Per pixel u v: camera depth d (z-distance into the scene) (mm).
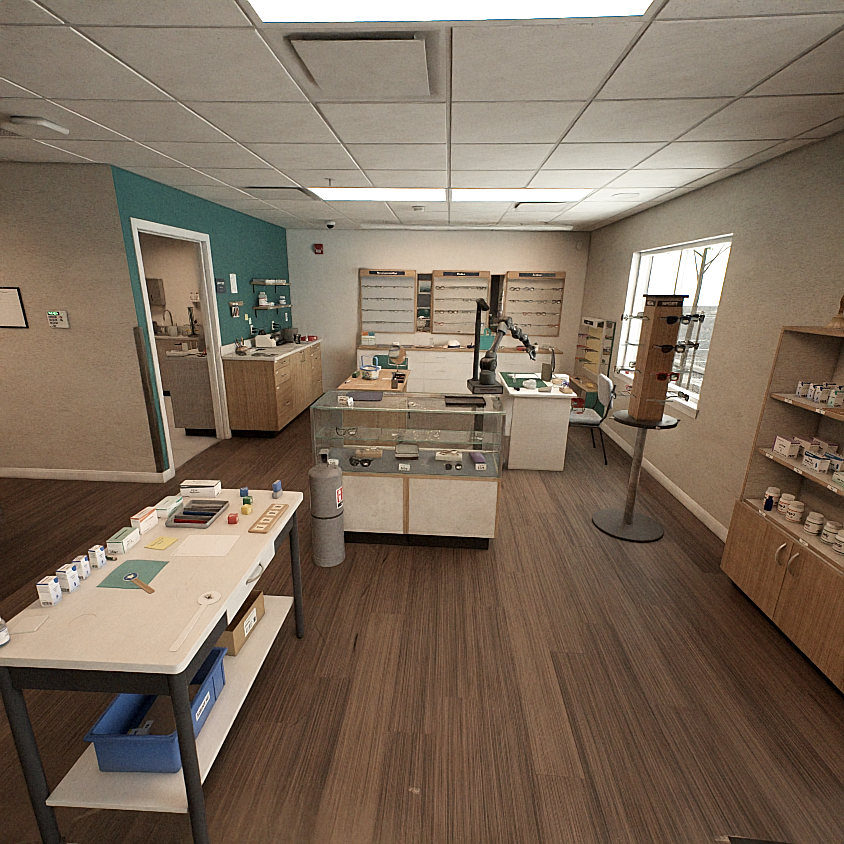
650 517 3528
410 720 1851
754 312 2993
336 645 2224
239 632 1885
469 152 2784
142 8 1412
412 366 6808
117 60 1749
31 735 1306
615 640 2290
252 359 4878
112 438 3901
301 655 2162
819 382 2379
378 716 1866
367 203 4550
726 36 1512
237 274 5244
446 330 6974
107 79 1908
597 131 2397
